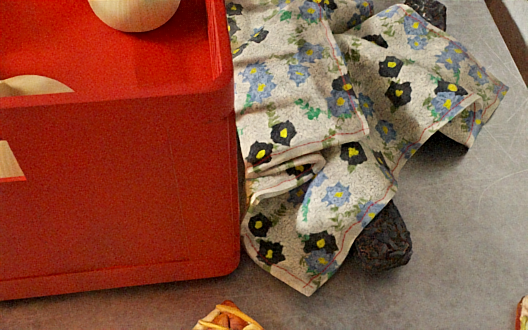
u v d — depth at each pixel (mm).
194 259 352
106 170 276
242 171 427
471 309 370
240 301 370
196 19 503
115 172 278
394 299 372
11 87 358
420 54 461
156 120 251
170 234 328
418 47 467
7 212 293
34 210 294
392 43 470
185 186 292
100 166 273
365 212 376
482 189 422
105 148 264
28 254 326
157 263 351
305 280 368
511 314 368
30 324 359
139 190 292
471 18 528
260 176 396
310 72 412
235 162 288
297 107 404
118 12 456
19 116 239
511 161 437
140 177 284
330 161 395
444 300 373
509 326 364
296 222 395
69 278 350
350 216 375
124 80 461
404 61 434
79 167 272
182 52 480
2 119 240
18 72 463
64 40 485
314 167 396
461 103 417
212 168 283
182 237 332
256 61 426
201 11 509
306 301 370
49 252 327
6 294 355
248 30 472
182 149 269
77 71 465
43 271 343
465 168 433
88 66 469
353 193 384
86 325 359
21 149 258
